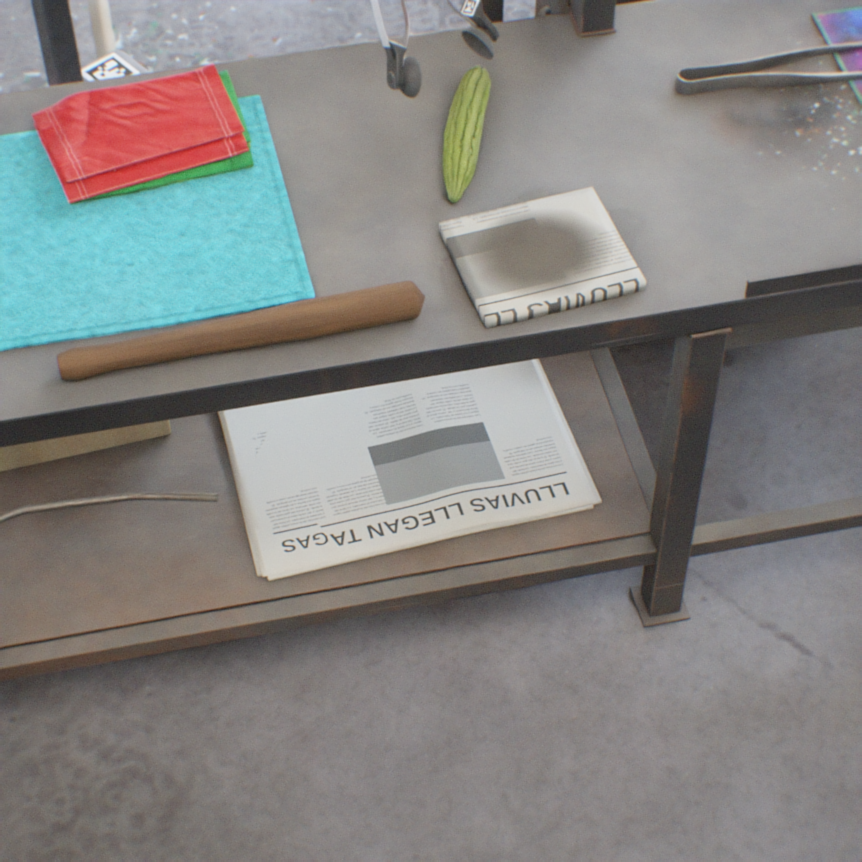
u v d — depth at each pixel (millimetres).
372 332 1724
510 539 2055
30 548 2058
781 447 2298
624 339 1757
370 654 2113
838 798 1985
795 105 1920
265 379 1693
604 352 2236
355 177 1861
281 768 2020
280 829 1973
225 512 2086
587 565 2039
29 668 1972
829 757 2017
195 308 1742
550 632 2128
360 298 1703
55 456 2133
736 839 1956
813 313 1785
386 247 1796
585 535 2056
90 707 2074
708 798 1988
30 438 1693
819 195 1832
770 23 2007
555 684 2083
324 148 1890
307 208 1833
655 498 2010
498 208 1828
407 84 1826
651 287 1755
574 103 1928
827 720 2047
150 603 2008
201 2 2894
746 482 2263
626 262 1759
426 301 1748
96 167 1840
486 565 2036
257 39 2833
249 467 2118
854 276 1751
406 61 1829
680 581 2088
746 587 2163
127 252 1791
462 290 1757
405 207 1831
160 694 2084
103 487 2112
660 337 1765
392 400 2175
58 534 2070
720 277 1762
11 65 2803
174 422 2173
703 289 1752
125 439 2144
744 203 1826
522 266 1758
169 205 1833
